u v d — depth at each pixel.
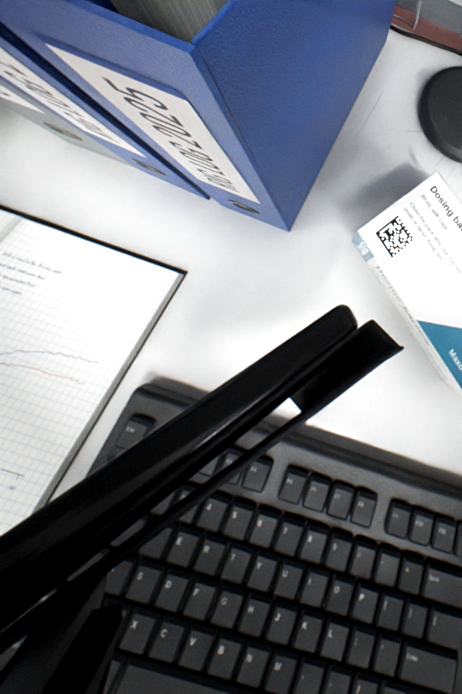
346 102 0.370
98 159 0.344
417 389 0.321
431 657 0.235
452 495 0.277
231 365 0.297
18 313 0.272
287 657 0.222
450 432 0.312
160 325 0.297
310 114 0.233
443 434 0.310
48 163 0.332
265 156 0.176
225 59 0.102
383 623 0.237
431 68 0.502
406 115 0.455
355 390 0.309
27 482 0.236
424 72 0.495
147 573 0.223
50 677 0.060
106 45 0.098
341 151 0.410
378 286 0.353
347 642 0.234
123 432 0.246
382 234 0.311
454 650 0.242
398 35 0.515
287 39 0.141
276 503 0.253
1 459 0.238
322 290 0.339
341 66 0.268
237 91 0.118
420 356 0.334
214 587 0.227
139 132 0.182
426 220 0.327
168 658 0.212
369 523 0.255
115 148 0.272
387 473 0.274
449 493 0.277
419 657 0.234
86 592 0.072
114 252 0.306
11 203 0.311
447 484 0.289
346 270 0.352
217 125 0.127
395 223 0.318
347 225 0.373
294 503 0.251
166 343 0.293
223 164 0.180
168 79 0.104
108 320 0.284
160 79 0.106
